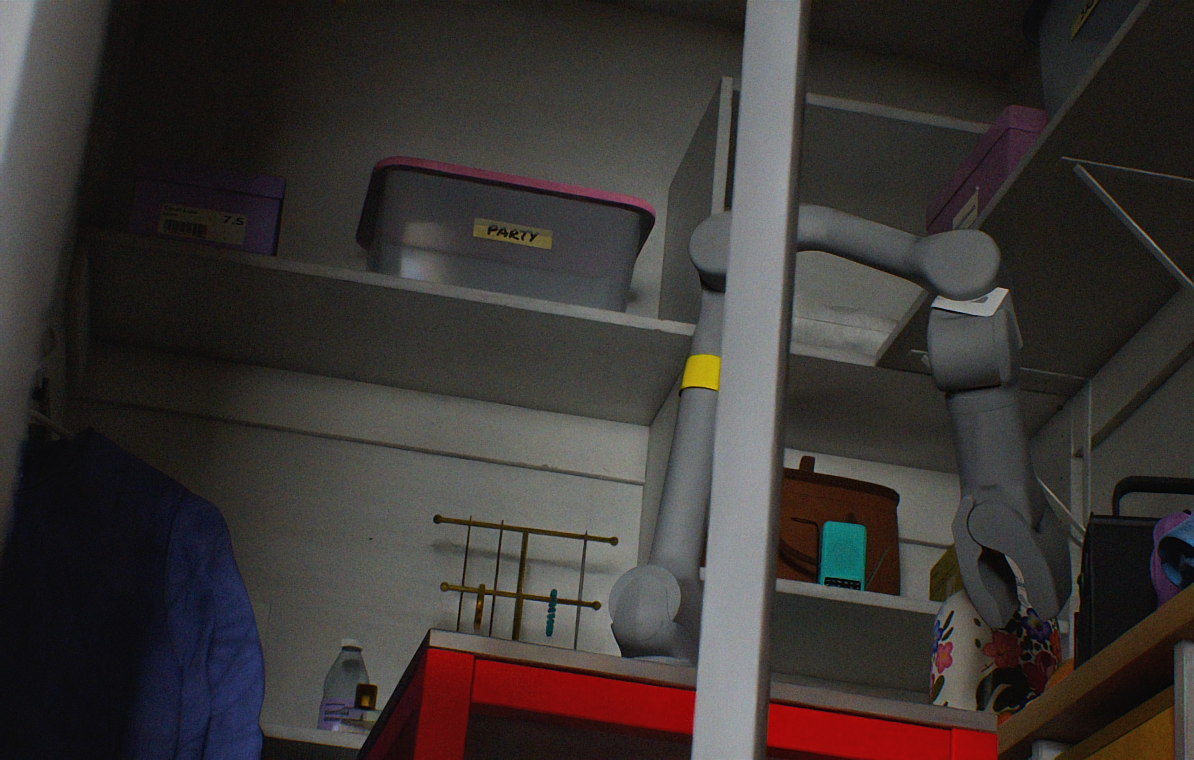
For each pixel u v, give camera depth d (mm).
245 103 3714
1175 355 3020
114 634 2570
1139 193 2830
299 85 3743
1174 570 1828
